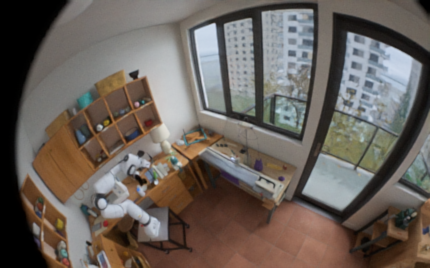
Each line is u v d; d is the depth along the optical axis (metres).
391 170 0.744
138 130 1.280
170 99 1.649
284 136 1.365
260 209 1.813
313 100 0.950
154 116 1.517
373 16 0.284
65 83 0.404
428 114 0.296
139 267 0.970
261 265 1.209
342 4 0.369
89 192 0.928
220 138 1.960
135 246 1.212
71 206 0.599
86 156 0.787
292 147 1.347
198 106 1.987
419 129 0.406
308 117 1.060
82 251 0.367
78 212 0.686
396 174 0.682
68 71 0.381
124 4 0.289
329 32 0.569
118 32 0.644
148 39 1.018
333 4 0.408
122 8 0.318
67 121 0.498
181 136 1.954
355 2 0.297
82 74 0.561
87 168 0.763
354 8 0.337
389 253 0.599
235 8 0.790
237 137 1.822
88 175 0.779
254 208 1.832
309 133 1.136
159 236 0.954
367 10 0.283
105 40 0.602
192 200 1.968
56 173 0.401
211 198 1.994
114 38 0.679
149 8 0.524
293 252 1.286
